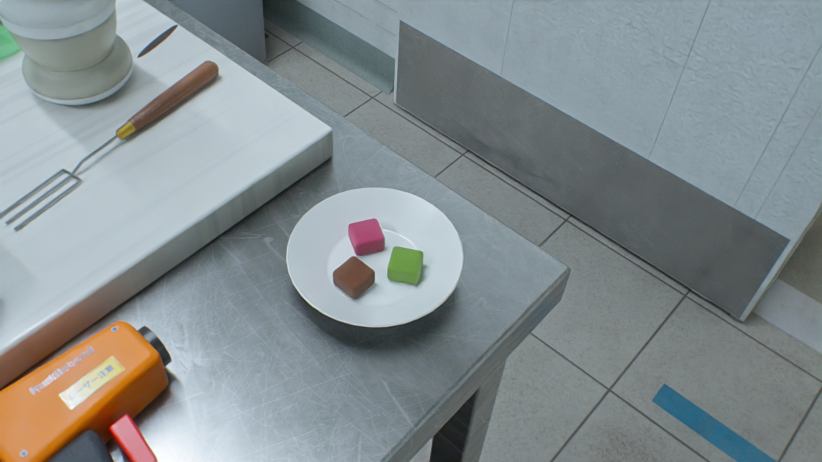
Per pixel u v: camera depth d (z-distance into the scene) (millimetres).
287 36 2127
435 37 1705
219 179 542
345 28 1990
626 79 1416
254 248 541
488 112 1720
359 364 484
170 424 452
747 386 1465
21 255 490
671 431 1396
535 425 1392
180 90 585
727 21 1222
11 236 500
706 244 1501
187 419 454
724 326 1553
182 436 447
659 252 1598
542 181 1724
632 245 1641
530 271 539
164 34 649
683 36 1289
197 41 645
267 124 582
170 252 513
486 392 637
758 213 1381
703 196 1442
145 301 508
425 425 465
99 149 546
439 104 1822
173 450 441
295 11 2098
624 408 1422
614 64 1416
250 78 617
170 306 506
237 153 560
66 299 470
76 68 562
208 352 485
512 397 1427
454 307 516
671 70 1341
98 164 546
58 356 478
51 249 495
